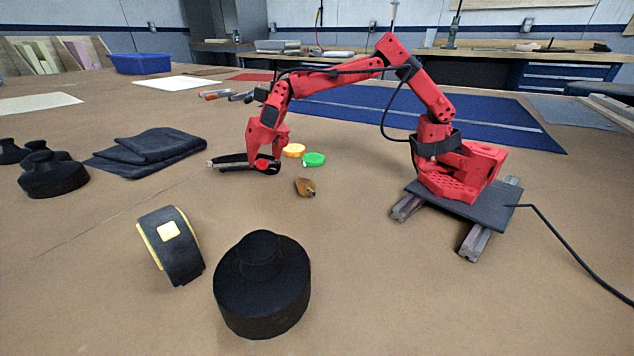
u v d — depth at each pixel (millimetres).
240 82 1318
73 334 216
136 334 216
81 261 285
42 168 391
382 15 2752
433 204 381
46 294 249
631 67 2048
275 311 196
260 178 448
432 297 247
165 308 236
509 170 476
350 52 2515
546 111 833
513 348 207
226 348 207
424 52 2175
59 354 202
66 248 302
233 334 216
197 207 373
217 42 3394
